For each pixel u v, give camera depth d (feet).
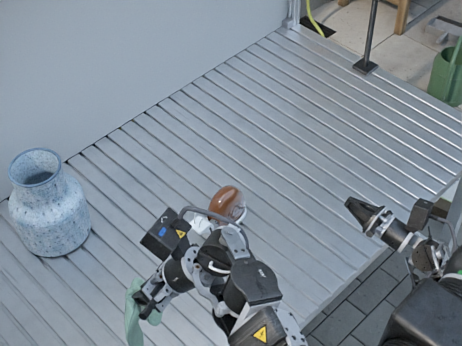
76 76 5.548
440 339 3.150
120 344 4.795
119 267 5.204
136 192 5.725
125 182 5.806
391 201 5.591
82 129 5.940
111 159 6.043
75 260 5.258
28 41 5.003
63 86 5.503
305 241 5.332
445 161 5.887
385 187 5.697
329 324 7.776
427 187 5.686
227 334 2.950
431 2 12.234
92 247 5.340
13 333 4.827
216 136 6.166
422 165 5.861
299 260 5.209
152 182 5.799
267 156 5.978
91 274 5.165
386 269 8.274
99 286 5.089
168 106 6.464
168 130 6.284
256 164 5.915
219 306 2.920
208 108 6.448
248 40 7.017
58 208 5.000
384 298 8.012
